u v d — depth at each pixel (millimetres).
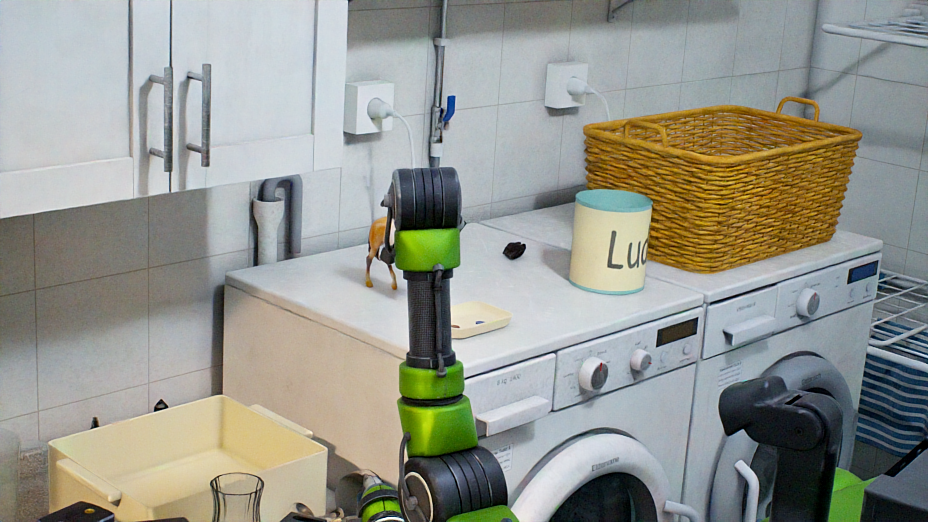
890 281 3455
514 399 2104
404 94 2606
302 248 2518
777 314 2594
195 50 1860
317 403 2238
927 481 1348
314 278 2360
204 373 2427
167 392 2380
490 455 1640
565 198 3011
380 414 2132
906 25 3328
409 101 2619
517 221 2797
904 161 3440
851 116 3522
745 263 2593
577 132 2988
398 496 1657
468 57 2702
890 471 1385
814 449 1445
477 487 1606
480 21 2702
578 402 2222
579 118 2981
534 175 2921
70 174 1772
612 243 2347
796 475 1462
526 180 2907
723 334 2478
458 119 2723
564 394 2189
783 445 1451
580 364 2200
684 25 3166
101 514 1844
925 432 3083
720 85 3321
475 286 2371
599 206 2337
